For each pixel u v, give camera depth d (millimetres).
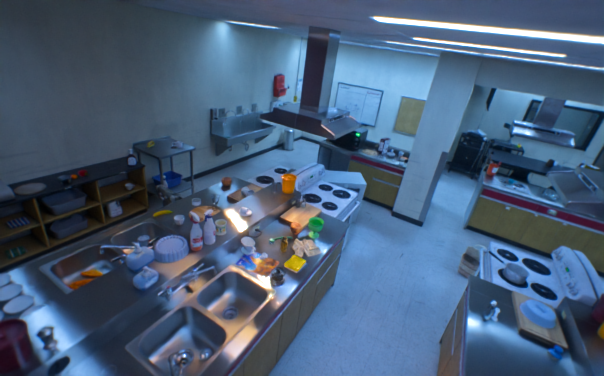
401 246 4354
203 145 5326
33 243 3259
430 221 5166
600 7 698
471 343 1914
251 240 2432
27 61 2912
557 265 2669
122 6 3483
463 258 3866
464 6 913
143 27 3766
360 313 3128
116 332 1631
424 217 4873
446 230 4958
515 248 4736
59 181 3271
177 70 4385
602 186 2117
